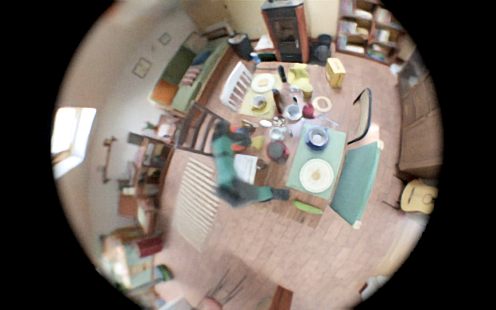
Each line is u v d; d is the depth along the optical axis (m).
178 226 1.874
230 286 1.230
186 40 1.887
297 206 0.611
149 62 1.612
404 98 0.736
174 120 1.848
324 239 1.029
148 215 1.654
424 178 0.508
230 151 0.451
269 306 0.687
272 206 0.694
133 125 1.781
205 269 1.464
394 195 0.787
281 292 0.893
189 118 0.934
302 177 0.650
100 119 1.202
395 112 0.939
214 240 1.546
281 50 1.474
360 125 0.617
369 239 0.789
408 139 0.662
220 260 1.423
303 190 0.644
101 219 1.277
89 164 1.123
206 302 0.715
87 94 0.668
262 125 0.844
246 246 1.354
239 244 1.396
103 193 1.374
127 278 1.211
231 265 1.341
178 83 2.140
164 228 2.034
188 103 1.827
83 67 0.427
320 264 0.938
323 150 0.631
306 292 0.844
